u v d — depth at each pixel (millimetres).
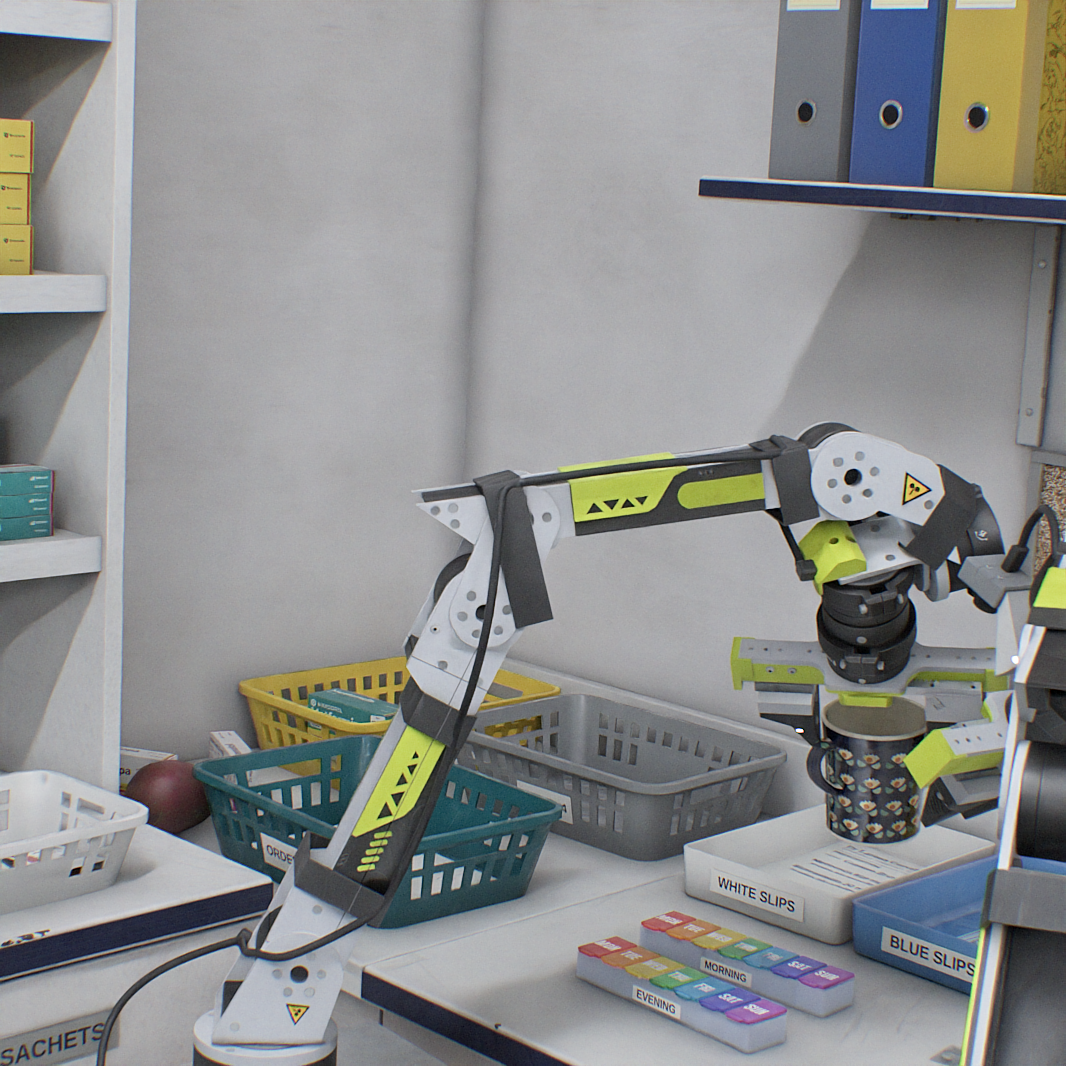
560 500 1346
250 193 2169
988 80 1621
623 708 2218
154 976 1414
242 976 1440
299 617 2302
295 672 2283
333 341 2275
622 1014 1612
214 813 1911
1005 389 1925
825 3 1721
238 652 2251
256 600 2257
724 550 2174
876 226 2010
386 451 2352
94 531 1834
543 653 2371
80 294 1774
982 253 1931
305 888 1371
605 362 2269
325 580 2320
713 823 2020
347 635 2354
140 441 2122
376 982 1670
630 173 2222
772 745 2091
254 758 1967
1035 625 1078
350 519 2331
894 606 1376
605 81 2236
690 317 2181
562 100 2281
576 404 2304
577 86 2264
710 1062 1533
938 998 1676
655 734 2238
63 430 1855
